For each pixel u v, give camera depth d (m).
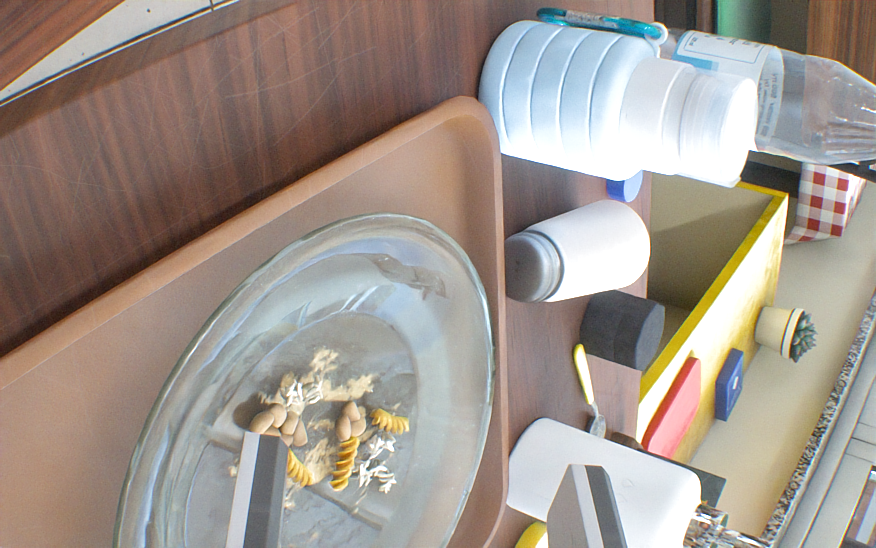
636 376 0.781
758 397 1.369
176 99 0.304
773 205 1.316
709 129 0.409
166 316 0.322
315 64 0.357
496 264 0.476
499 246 0.473
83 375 0.296
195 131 0.315
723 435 1.307
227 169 0.334
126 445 0.320
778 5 2.306
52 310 0.282
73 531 0.306
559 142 0.440
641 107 0.413
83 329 0.270
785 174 1.699
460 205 0.463
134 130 0.292
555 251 0.501
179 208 0.319
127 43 1.119
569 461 0.584
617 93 0.416
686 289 1.534
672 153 0.420
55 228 0.276
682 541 0.553
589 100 0.420
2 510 0.276
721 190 1.398
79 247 0.286
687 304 1.548
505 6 0.458
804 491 1.230
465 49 0.440
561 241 0.509
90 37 1.067
